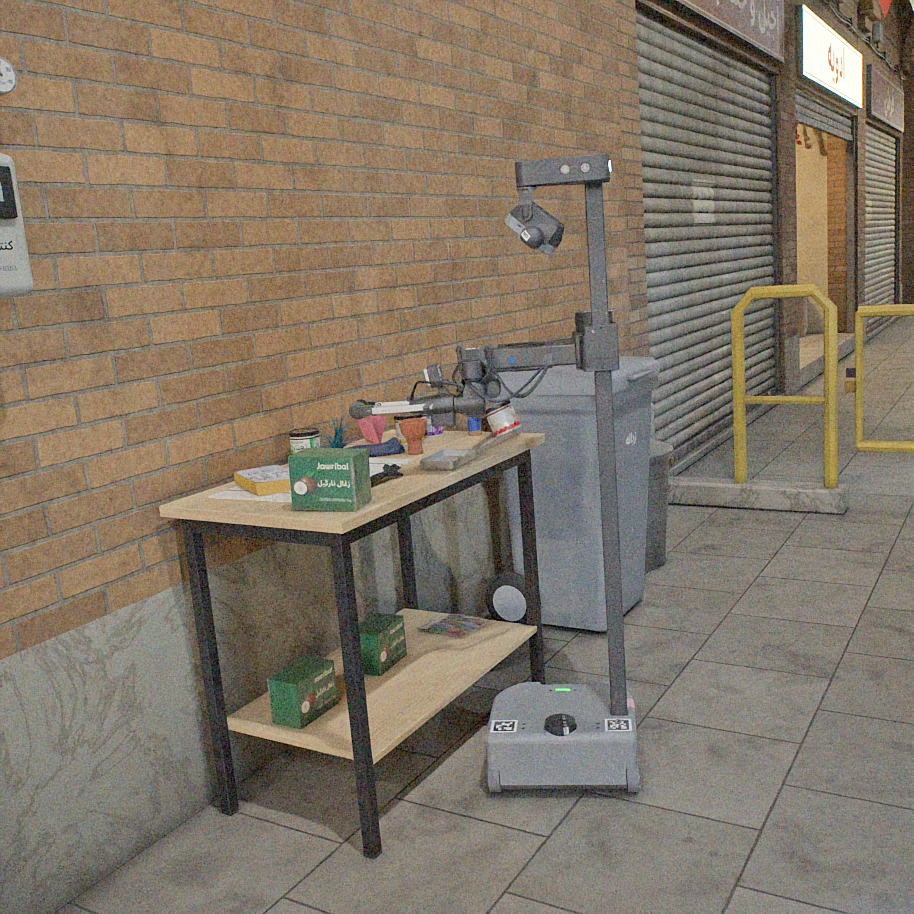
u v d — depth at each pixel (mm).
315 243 2597
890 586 3386
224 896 1972
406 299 2977
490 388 2144
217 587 2328
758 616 3212
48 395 1913
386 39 2842
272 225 2451
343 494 1935
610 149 4318
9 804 1868
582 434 2990
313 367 2608
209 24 2244
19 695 1879
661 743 2443
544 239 1982
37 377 1891
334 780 2389
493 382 2140
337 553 1931
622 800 2204
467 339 3300
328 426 2671
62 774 1969
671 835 2059
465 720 2648
